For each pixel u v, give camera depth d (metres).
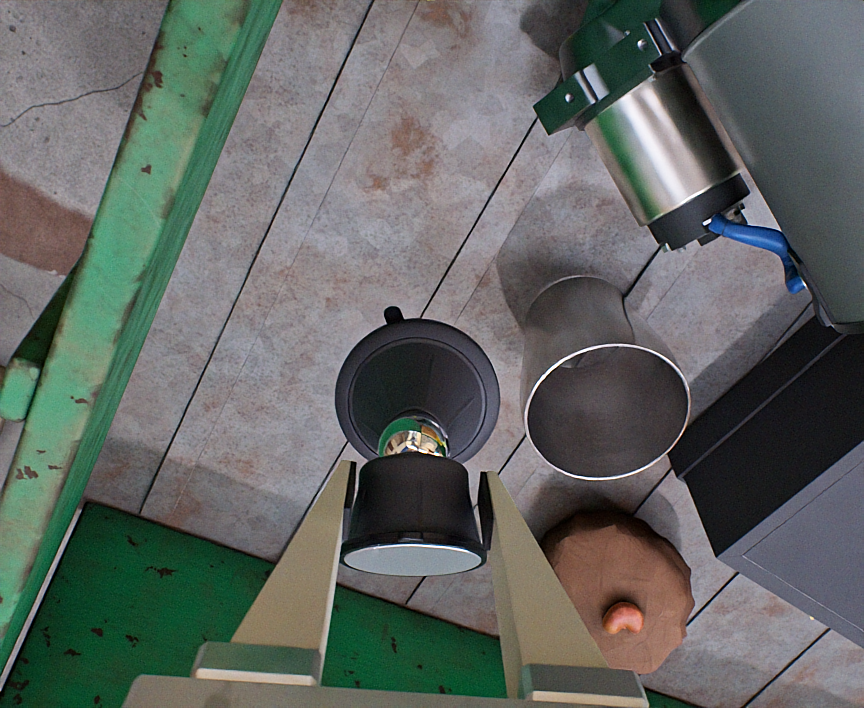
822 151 0.376
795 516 0.575
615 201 0.586
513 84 0.544
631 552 0.666
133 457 0.693
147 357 0.645
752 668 0.842
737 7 0.375
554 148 0.563
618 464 0.576
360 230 0.594
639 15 0.453
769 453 0.603
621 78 0.457
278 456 0.695
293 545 0.241
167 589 0.680
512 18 0.524
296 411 0.673
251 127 0.556
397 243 0.600
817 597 0.616
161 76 0.272
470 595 0.782
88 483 0.707
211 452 0.692
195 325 0.631
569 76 0.482
